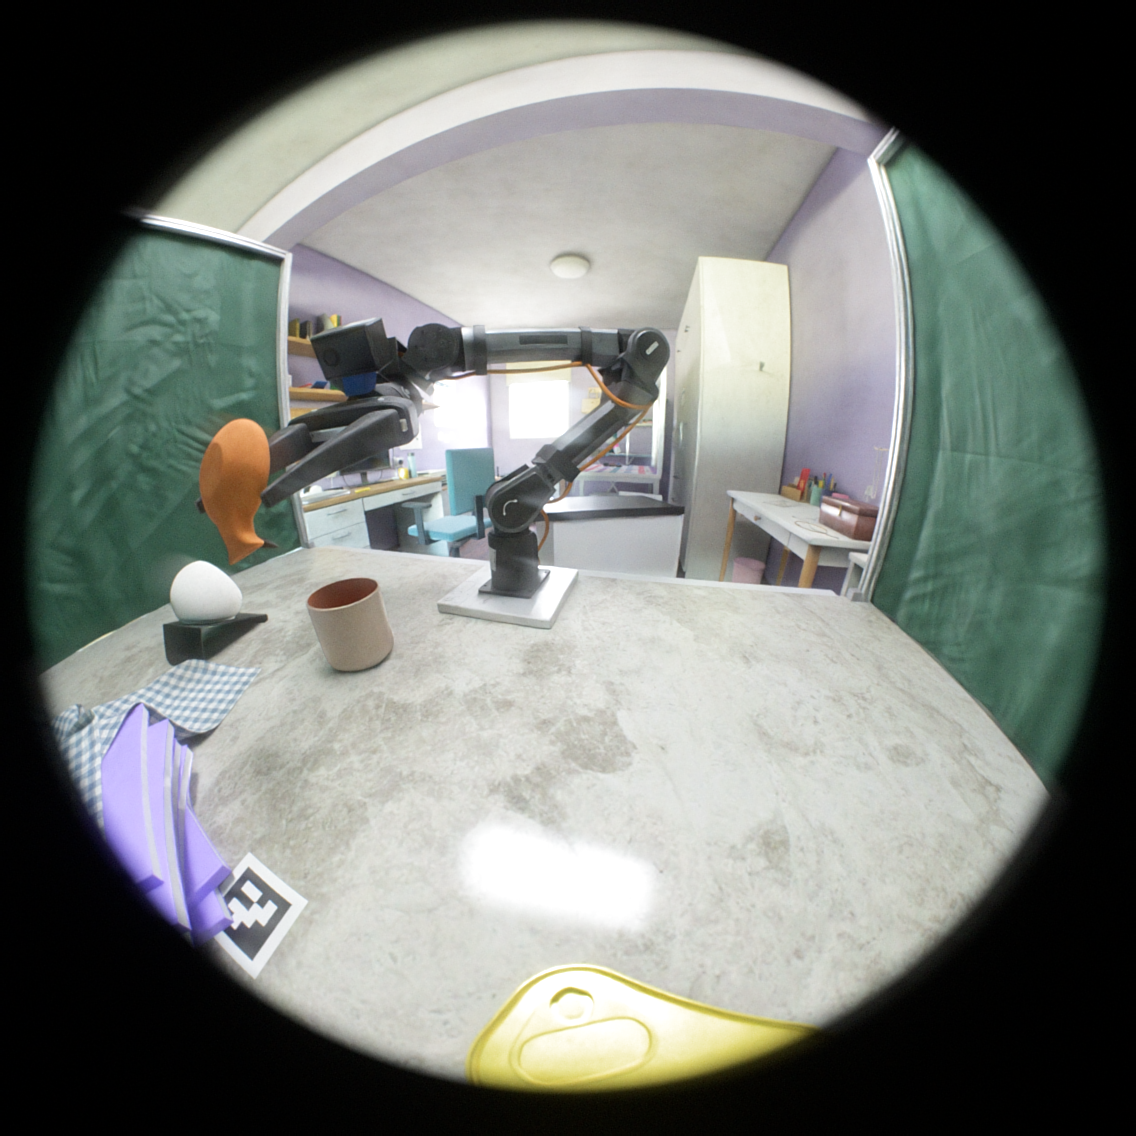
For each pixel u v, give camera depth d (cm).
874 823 11.6
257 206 70.3
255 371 47.5
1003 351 12.0
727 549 171.5
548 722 23.8
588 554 146.8
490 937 9.2
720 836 14.0
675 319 309.0
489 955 8.3
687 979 6.8
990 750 11.6
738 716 23.2
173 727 12.1
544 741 22.0
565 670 30.1
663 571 161.8
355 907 9.2
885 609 36.6
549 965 8.0
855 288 81.2
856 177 48.6
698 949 8.1
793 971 5.6
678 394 292.5
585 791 17.9
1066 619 7.9
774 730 21.2
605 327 351.7
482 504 194.3
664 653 32.4
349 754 18.9
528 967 7.9
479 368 33.6
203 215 52.9
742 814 15.1
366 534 176.2
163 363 27.4
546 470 39.6
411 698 25.5
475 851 13.7
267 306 44.6
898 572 34.4
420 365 29.8
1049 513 10.4
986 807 7.9
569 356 36.7
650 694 26.6
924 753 14.8
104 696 13.7
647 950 8.5
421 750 20.4
